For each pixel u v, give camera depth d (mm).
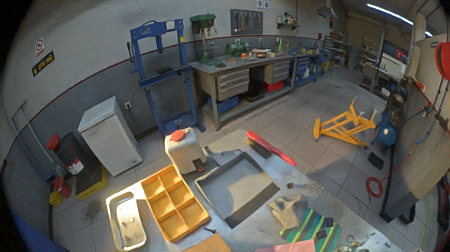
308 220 418
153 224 409
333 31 4492
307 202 461
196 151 532
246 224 431
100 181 1255
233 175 587
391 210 796
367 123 1517
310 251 328
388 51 3742
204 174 594
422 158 595
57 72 737
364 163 1553
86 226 846
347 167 1548
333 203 453
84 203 1066
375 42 4304
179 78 2042
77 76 999
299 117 2416
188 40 1805
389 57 2747
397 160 1225
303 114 2487
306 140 1977
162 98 2020
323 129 2020
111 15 938
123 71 1441
